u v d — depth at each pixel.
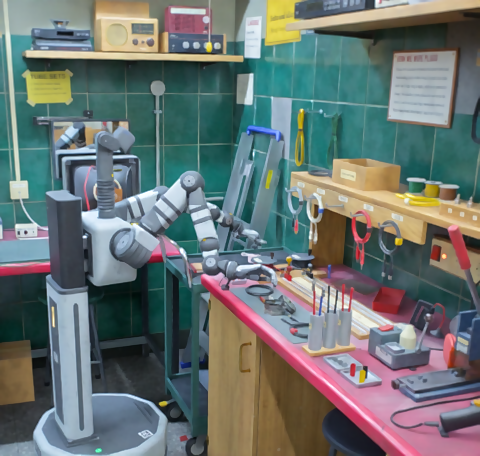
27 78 3.135
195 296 2.493
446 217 1.662
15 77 3.117
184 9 3.133
